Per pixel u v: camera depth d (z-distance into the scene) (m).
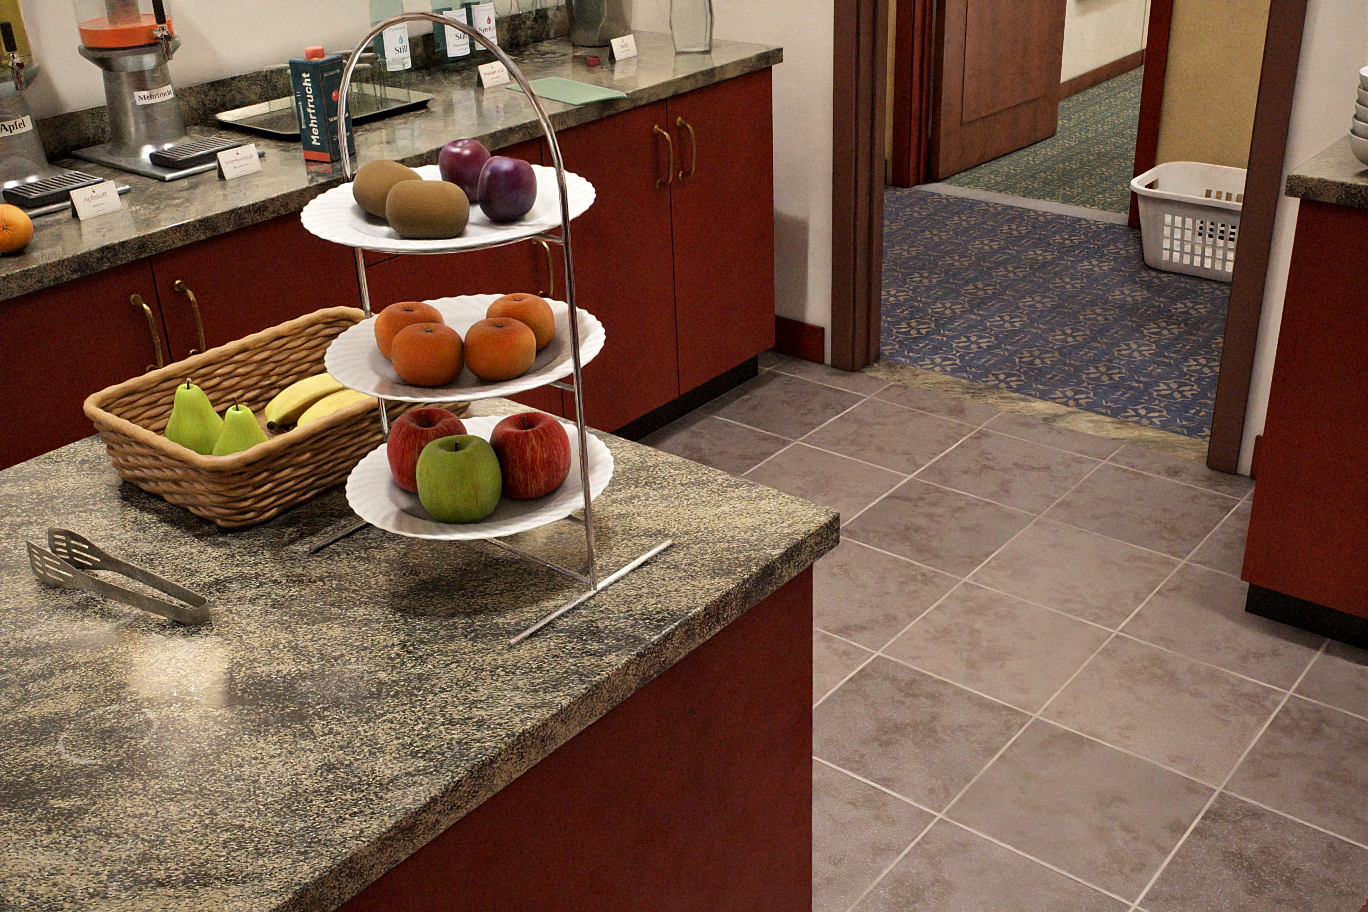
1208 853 2.235
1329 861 2.209
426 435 1.301
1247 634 2.764
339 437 1.474
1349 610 2.629
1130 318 4.251
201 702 1.168
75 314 2.310
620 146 3.212
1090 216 5.145
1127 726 2.526
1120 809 2.334
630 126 3.221
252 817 1.039
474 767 1.082
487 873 1.160
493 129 2.891
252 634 1.256
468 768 1.080
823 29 3.635
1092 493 3.295
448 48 3.378
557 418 1.635
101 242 2.310
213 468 1.373
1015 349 4.074
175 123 2.785
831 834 2.308
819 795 2.394
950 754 2.476
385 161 1.219
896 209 5.314
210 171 2.684
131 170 2.691
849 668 2.716
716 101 3.434
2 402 2.254
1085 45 6.827
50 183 2.527
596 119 3.129
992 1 5.520
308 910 0.984
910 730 2.540
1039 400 3.760
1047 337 4.145
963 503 3.277
